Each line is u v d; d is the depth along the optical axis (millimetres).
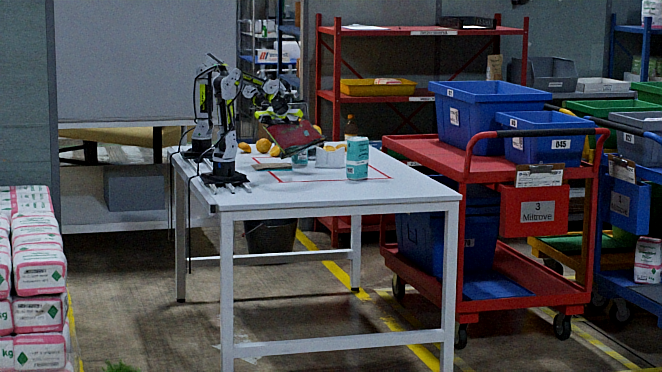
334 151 5186
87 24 6258
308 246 6979
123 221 6567
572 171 5021
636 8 7711
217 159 4712
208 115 5278
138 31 6340
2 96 4489
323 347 4582
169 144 8630
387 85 6903
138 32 6341
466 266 5489
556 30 7583
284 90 4901
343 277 6306
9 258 3447
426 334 4691
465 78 7474
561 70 7419
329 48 7177
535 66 7502
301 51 7175
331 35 7174
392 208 4545
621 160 5048
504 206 4895
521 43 7533
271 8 12327
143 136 8570
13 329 3400
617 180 5118
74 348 5106
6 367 3400
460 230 4923
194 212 6824
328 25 7157
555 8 7551
